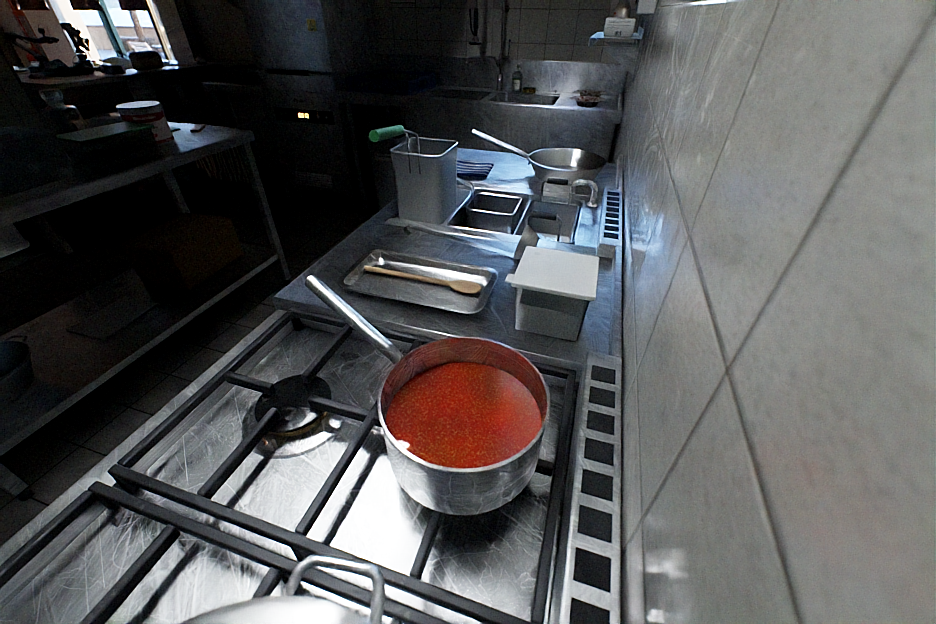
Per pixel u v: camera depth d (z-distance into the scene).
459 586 0.461
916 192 0.135
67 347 1.661
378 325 0.781
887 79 0.160
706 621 0.218
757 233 0.250
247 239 2.954
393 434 0.503
